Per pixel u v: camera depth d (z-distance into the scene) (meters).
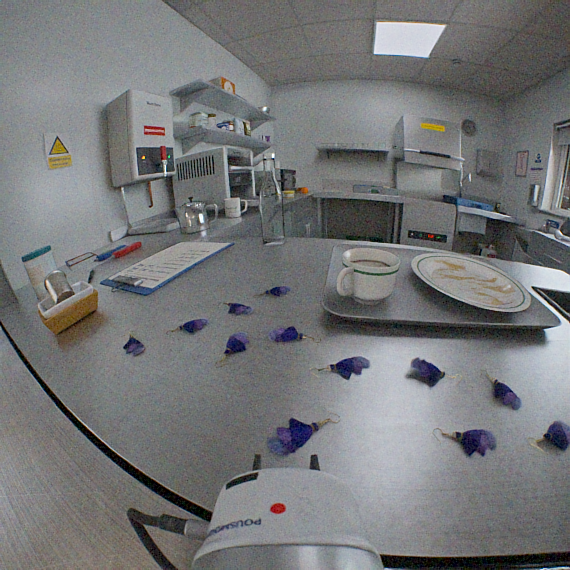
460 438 0.128
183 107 1.158
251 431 0.165
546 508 0.059
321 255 0.529
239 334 0.279
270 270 0.461
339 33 1.169
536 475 0.079
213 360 0.242
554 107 0.916
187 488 0.115
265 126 2.498
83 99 0.562
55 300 0.271
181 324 0.304
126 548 0.067
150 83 0.865
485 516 0.072
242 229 1.006
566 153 1.018
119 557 0.061
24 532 0.052
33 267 0.354
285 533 0.055
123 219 1.004
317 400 0.191
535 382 0.150
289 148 2.829
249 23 1.027
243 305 0.334
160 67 0.874
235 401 0.193
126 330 0.290
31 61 0.312
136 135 0.749
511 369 0.177
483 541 0.060
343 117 2.428
